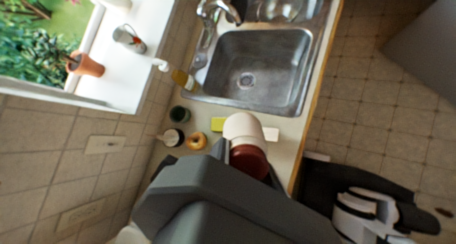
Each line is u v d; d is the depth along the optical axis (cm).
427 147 100.2
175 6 55.6
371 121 112.8
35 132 32.3
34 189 34.5
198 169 6.1
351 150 114.1
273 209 6.5
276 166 47.8
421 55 96.8
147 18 57.9
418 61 100.4
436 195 95.3
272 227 5.7
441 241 91.5
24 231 34.9
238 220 5.2
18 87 38.1
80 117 38.9
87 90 64.0
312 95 47.5
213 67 66.5
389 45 109.4
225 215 5.1
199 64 64.3
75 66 56.0
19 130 30.2
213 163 6.8
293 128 47.9
